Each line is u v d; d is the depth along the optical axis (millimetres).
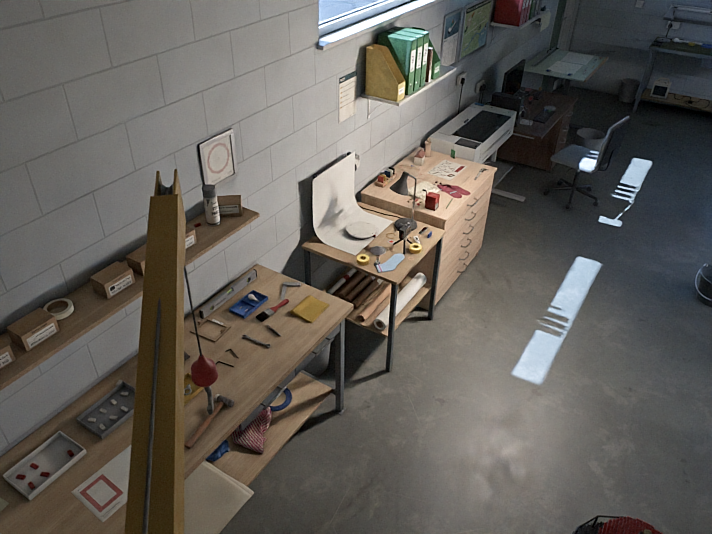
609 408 3825
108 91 2320
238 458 3249
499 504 3261
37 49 2029
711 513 3235
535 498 3294
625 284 4901
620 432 3671
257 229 3476
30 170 2152
